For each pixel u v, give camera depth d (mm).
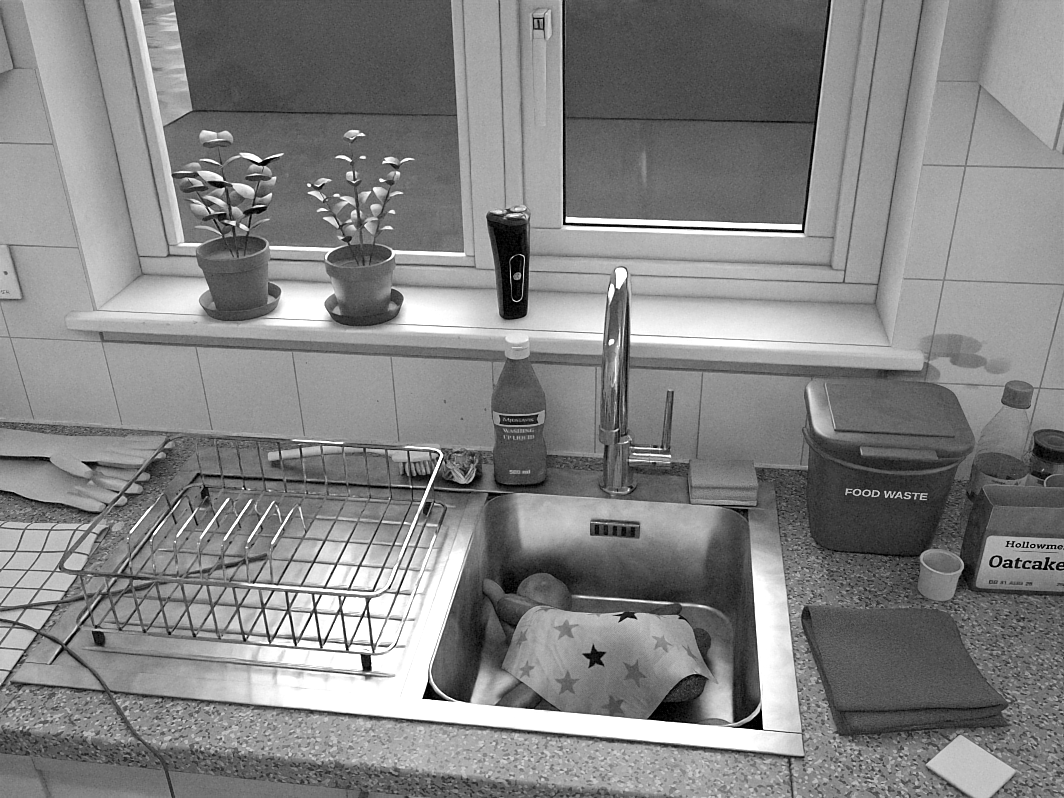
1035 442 1357
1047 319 1342
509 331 1453
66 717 1094
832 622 1171
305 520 1405
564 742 1055
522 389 1391
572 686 1270
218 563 1325
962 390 1406
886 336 1421
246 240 1504
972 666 1128
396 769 1028
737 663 1353
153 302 1561
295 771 1048
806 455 1488
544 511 1454
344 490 1468
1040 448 1350
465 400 1521
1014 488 1237
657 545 1454
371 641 1135
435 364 1499
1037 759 1027
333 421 1572
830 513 1292
